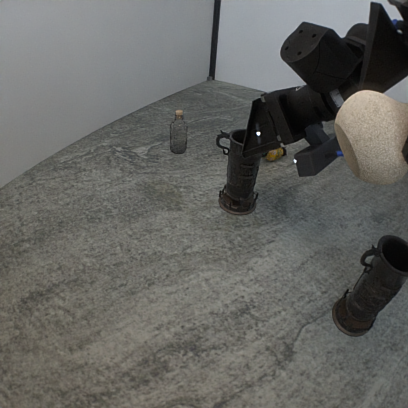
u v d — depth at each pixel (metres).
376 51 0.192
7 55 0.428
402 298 0.380
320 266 0.437
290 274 0.424
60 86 0.593
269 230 0.498
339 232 0.502
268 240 0.479
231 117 0.876
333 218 0.532
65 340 0.310
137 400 0.263
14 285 0.360
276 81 1.083
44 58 0.516
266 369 0.304
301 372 0.298
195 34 0.983
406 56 0.188
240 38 1.051
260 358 0.316
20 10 0.397
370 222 0.529
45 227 0.463
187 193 0.564
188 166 0.640
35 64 0.502
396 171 0.179
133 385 0.278
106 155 0.660
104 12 0.595
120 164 0.632
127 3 0.642
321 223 0.519
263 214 0.530
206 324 0.353
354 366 0.298
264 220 0.517
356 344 0.324
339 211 0.551
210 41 1.094
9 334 0.296
